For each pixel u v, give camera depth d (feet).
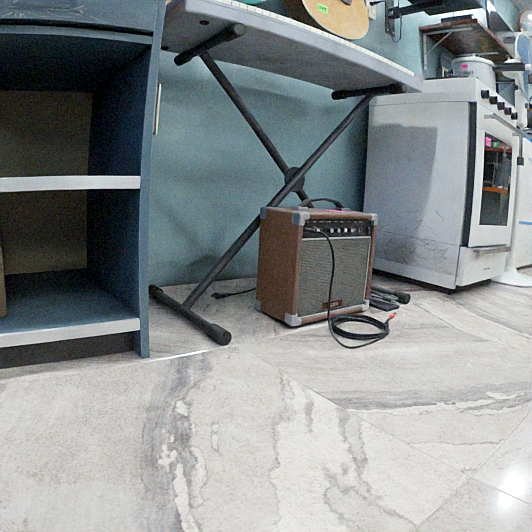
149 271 4.420
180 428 1.915
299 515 1.360
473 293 5.052
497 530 1.153
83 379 2.281
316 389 2.423
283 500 1.447
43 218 3.552
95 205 3.470
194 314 3.385
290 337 3.279
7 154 3.195
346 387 2.458
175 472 1.571
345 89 4.706
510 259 6.002
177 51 3.489
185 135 4.340
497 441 1.777
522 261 7.069
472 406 2.171
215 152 4.607
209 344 3.032
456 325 3.711
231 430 1.940
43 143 3.392
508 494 1.356
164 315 3.601
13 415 1.757
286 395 2.336
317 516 1.354
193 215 4.609
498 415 2.037
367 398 2.318
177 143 4.306
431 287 5.137
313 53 3.417
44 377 2.223
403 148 5.229
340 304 3.798
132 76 2.546
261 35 3.026
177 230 4.528
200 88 4.311
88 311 2.647
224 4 2.661
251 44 3.274
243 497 1.454
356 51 3.546
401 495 1.455
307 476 1.605
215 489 1.489
